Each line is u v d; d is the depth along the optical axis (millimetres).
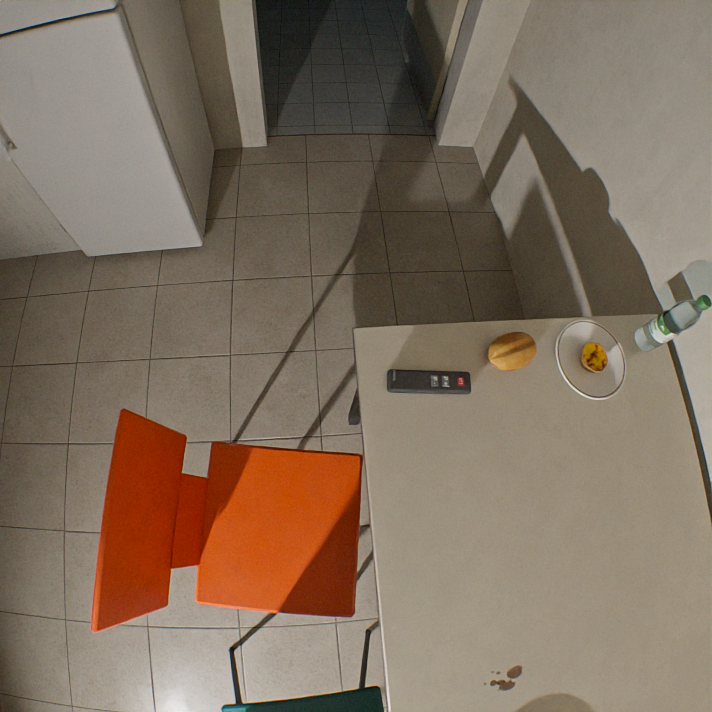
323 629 1264
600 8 993
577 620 680
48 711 1033
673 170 873
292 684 1182
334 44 2438
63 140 1092
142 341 1598
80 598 1216
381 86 2285
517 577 710
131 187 1342
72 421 1453
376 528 733
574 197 1322
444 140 2089
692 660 641
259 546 952
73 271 1693
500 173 1863
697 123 767
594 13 1025
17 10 693
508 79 1650
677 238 894
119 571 646
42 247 1667
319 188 1942
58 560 1256
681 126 818
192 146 1540
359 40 2477
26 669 1081
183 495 900
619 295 1144
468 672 639
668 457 816
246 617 1259
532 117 1513
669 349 952
